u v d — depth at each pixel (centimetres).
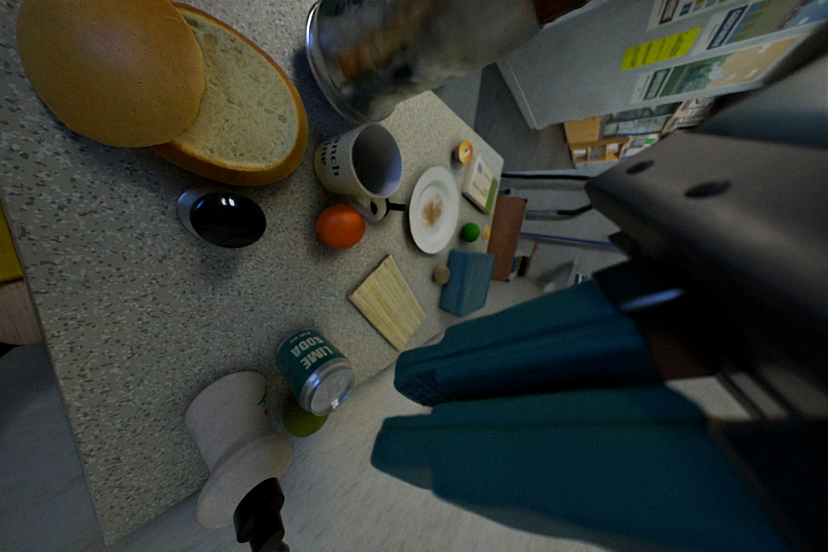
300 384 22.5
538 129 336.9
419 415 5.4
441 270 53.5
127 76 12.5
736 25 141.1
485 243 80.1
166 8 13.2
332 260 32.2
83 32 11.6
